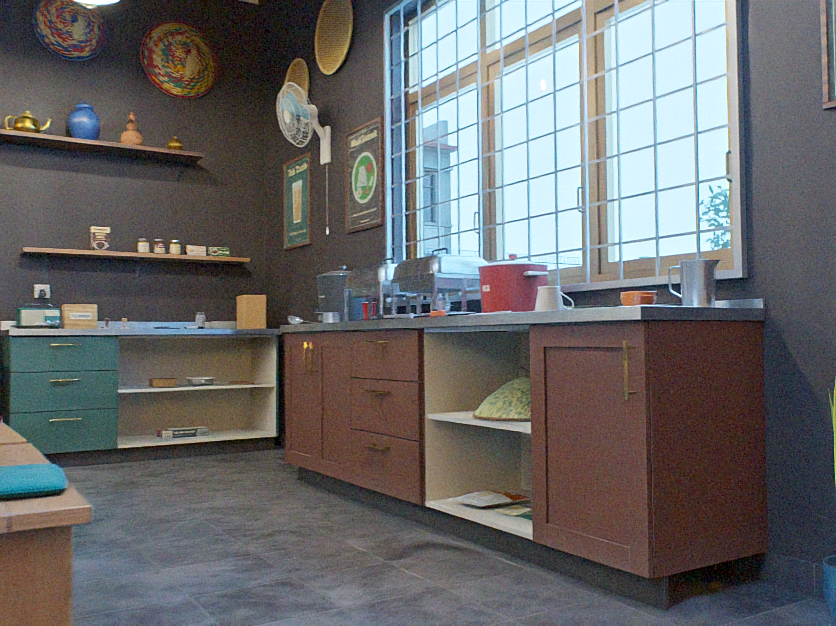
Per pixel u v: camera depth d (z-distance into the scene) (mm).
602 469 2372
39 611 1670
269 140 6116
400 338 3363
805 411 2392
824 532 2338
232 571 2671
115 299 5585
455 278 3411
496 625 2144
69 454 4963
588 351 2427
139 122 5713
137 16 5731
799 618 2177
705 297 2515
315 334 4088
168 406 5733
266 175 6161
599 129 3267
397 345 3383
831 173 2331
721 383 2397
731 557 2394
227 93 6067
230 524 3360
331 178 5181
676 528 2271
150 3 5783
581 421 2449
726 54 2754
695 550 2310
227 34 6083
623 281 2974
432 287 3363
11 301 5239
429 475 3231
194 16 5952
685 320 2358
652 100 2877
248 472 4694
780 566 2449
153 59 5717
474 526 3020
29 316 5067
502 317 2734
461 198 3909
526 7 3490
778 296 2471
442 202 4051
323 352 4023
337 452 3876
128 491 4130
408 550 2917
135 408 5612
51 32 5360
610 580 2424
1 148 5239
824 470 2340
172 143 5646
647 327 2239
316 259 5365
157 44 5721
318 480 4203
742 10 2590
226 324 5984
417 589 2459
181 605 2331
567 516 2498
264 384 5614
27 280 5294
